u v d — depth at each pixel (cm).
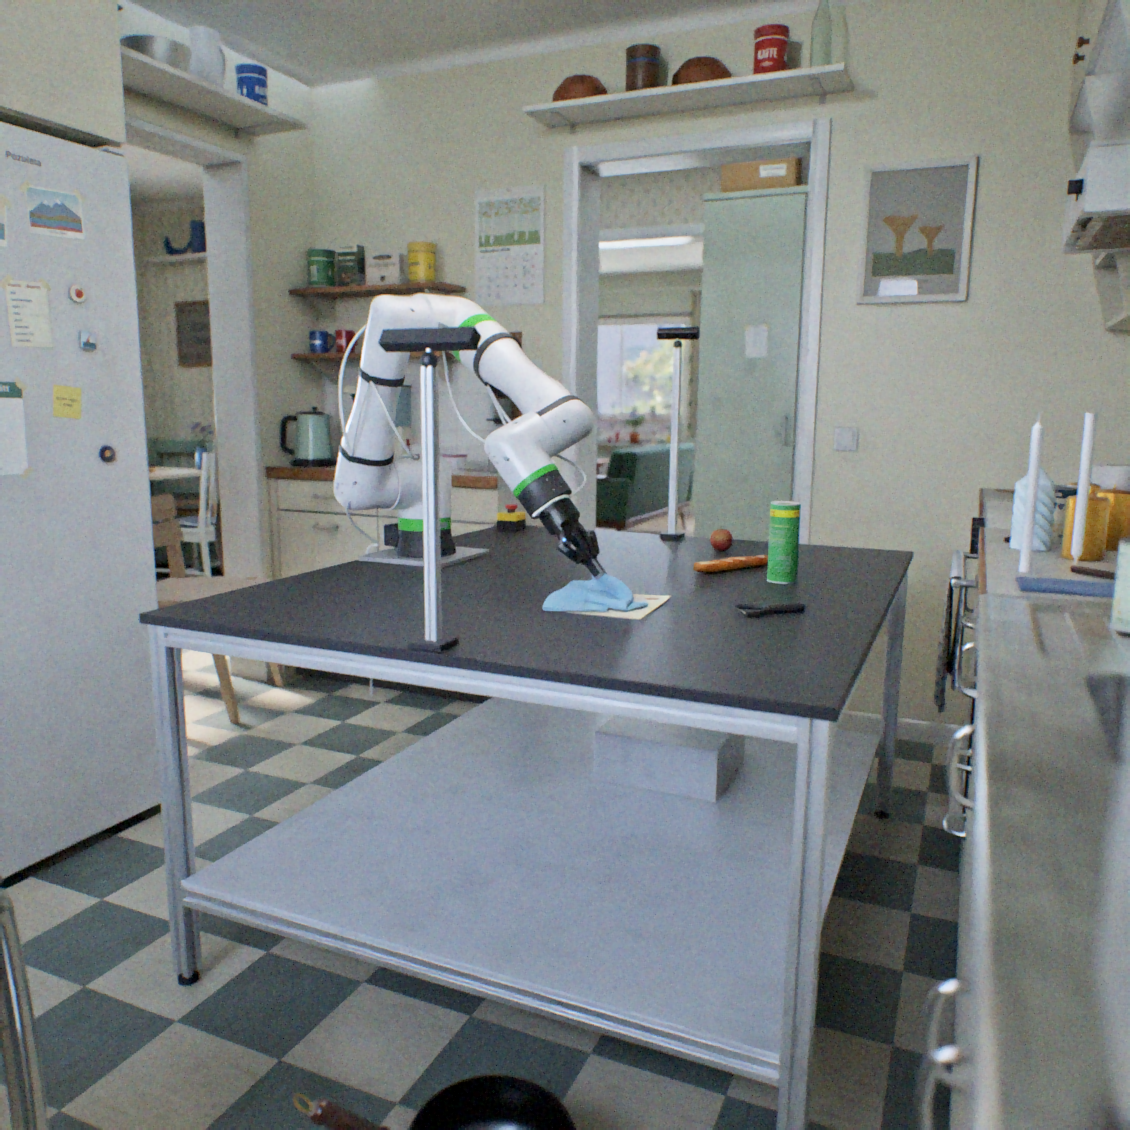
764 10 308.3
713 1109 154.3
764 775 235.4
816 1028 174.6
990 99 286.1
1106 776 67.2
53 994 182.7
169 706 175.3
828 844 198.6
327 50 354.7
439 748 252.2
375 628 163.0
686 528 875.4
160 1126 149.6
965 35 286.1
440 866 188.0
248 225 359.0
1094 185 187.0
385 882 181.6
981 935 47.0
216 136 340.8
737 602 186.6
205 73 312.4
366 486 216.7
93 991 183.7
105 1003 180.1
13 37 207.3
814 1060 166.0
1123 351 282.0
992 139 287.5
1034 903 50.0
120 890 221.9
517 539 270.2
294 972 190.6
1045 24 277.2
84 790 237.0
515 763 242.1
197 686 381.0
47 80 215.5
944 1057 71.7
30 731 221.8
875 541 320.5
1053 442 293.5
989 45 283.9
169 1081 159.6
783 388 437.2
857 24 298.0
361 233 385.9
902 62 294.4
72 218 221.3
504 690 143.7
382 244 382.6
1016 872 53.3
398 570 219.2
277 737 324.0
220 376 373.6
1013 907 49.5
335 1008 179.4
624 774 228.1
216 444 392.8
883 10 294.3
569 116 330.8
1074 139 276.8
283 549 382.0
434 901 174.8
